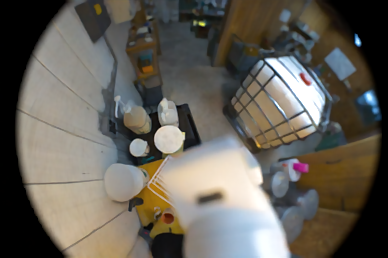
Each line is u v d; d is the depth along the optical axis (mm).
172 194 68
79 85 303
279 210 918
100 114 464
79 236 120
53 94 166
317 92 849
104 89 539
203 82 2066
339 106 1750
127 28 1097
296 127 784
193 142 794
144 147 631
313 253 346
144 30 1203
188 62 2250
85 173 266
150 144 754
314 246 407
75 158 238
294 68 908
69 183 180
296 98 658
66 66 212
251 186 58
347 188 483
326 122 638
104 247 172
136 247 314
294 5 850
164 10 2545
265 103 1013
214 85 2075
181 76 2056
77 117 286
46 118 140
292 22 1229
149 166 620
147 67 1483
